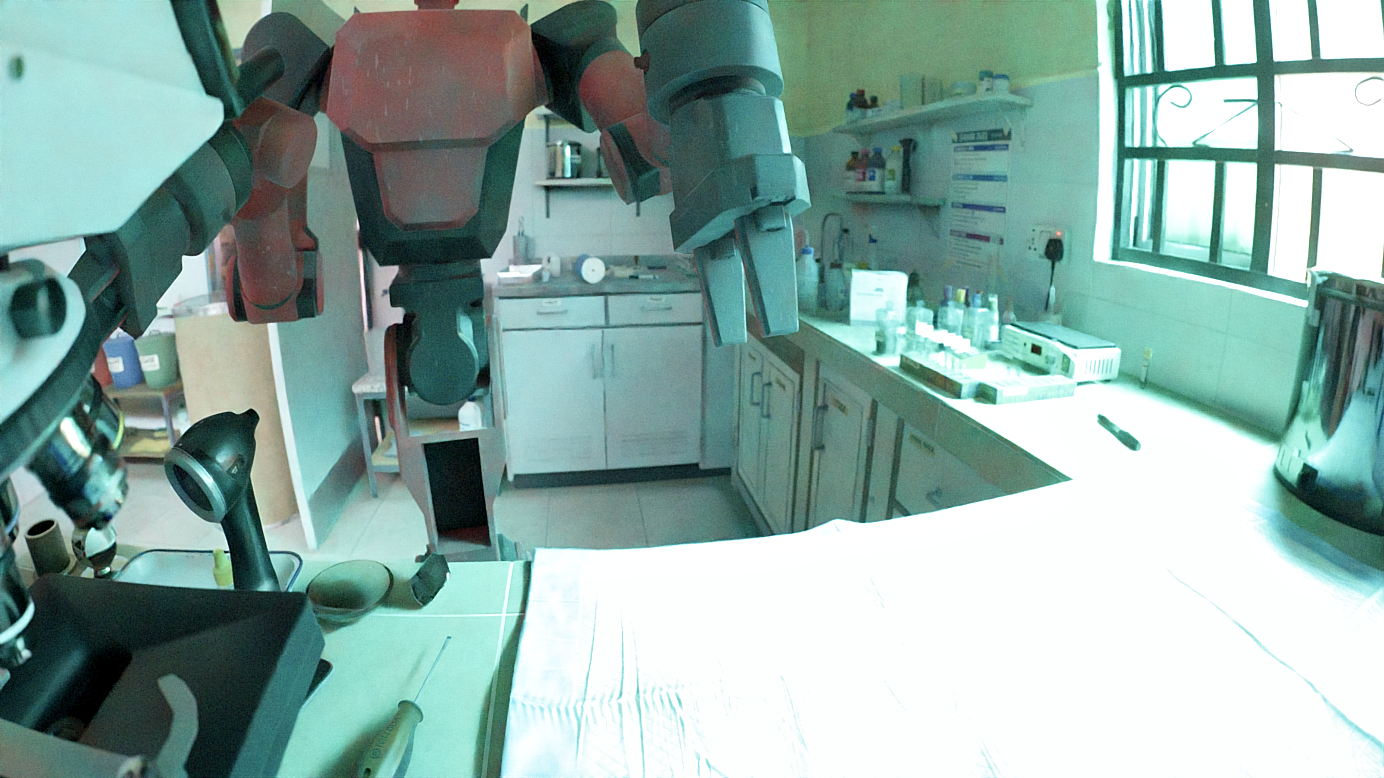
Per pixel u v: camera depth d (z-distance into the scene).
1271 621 0.313
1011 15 1.367
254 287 0.513
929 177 1.875
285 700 0.122
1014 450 0.746
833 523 0.541
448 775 0.267
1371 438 0.380
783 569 0.482
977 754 0.276
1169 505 0.530
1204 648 0.313
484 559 0.775
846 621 0.412
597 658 0.373
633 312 2.402
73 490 0.080
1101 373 0.996
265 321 0.565
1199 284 0.881
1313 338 0.488
